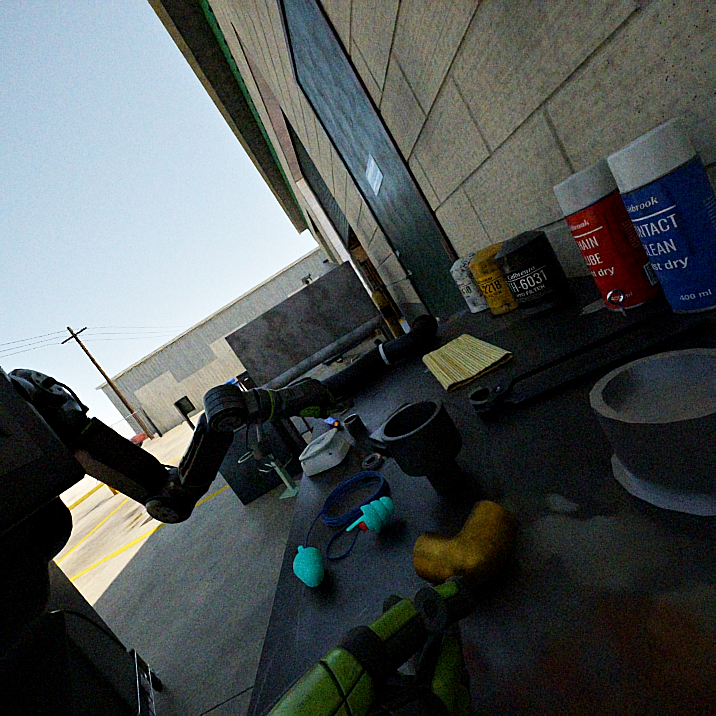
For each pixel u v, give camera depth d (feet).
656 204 1.167
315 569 1.042
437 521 1.042
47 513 1.574
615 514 0.759
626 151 1.156
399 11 2.623
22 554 1.376
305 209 31.642
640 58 1.367
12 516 1.267
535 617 0.666
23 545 1.395
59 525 1.607
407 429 1.260
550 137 1.980
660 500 0.672
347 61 3.904
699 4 1.133
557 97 1.805
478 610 0.738
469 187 3.103
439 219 4.149
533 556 0.777
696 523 0.624
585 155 1.837
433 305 6.877
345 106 4.976
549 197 2.255
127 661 4.905
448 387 1.850
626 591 0.622
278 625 1.023
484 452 1.215
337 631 0.889
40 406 1.846
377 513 1.123
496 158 2.528
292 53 5.964
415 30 2.554
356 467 1.667
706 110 1.270
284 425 9.632
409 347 2.899
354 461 1.739
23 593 1.362
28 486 1.403
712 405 0.571
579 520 0.793
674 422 0.585
